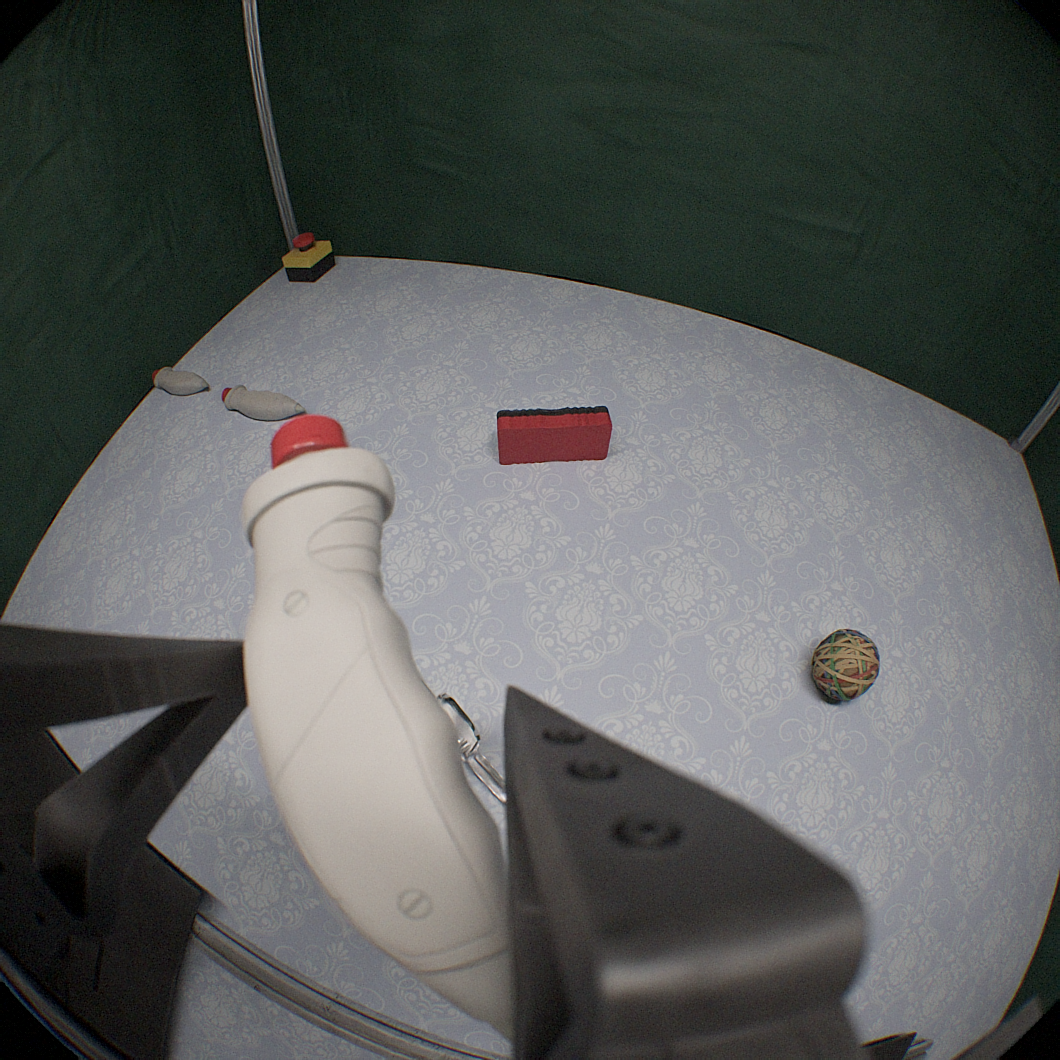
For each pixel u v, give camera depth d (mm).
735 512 485
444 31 417
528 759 54
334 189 682
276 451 108
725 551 459
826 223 503
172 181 464
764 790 333
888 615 418
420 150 594
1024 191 281
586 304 689
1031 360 463
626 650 404
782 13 279
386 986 237
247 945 231
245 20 357
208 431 543
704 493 497
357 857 62
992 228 362
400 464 511
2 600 370
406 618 416
